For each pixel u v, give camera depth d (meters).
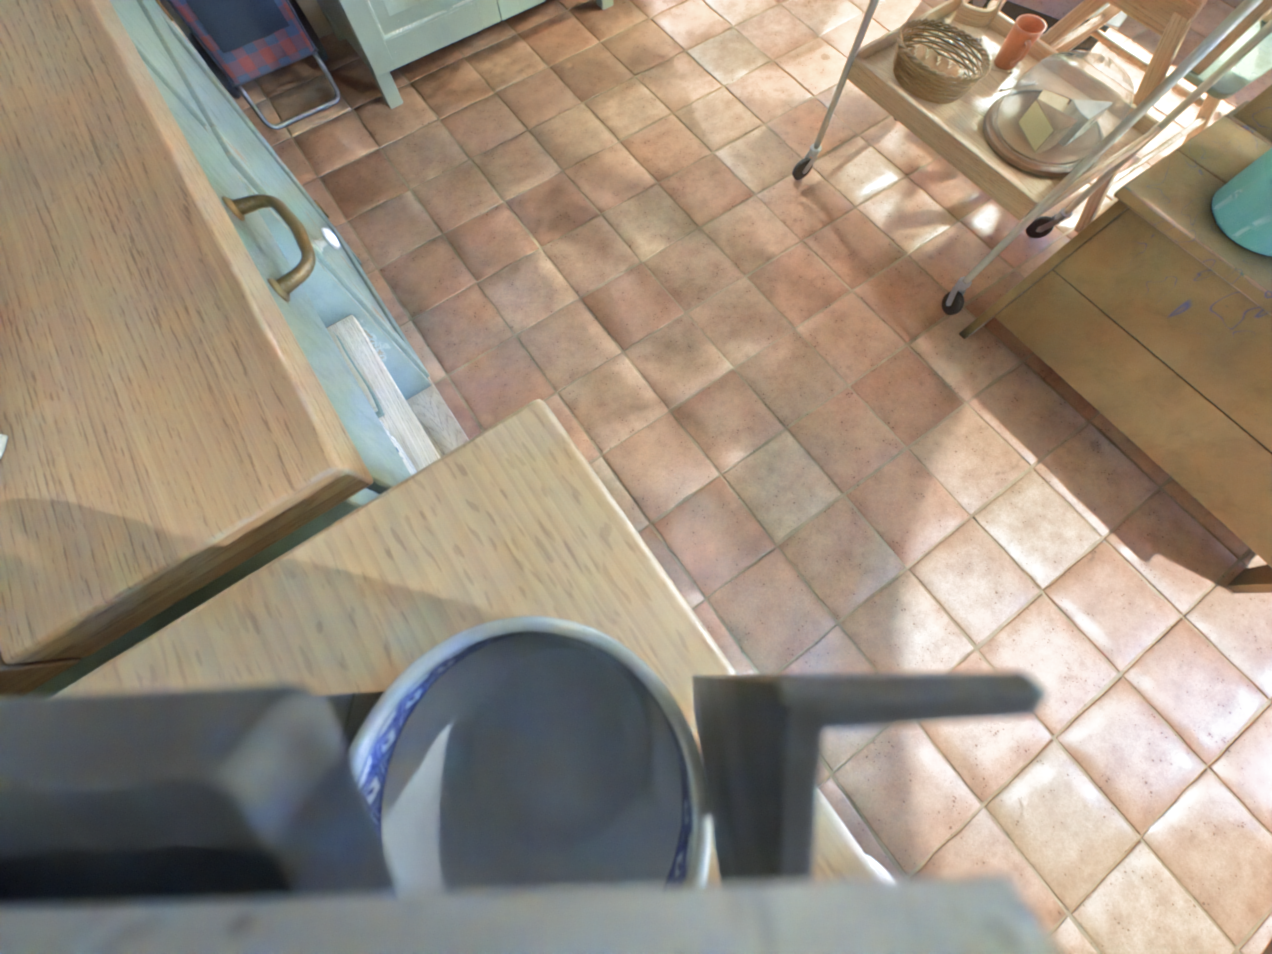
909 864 0.888
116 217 0.256
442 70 1.562
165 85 0.481
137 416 0.220
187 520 0.204
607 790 0.149
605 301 1.279
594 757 0.152
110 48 0.298
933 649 1.003
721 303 1.273
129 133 0.275
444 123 1.490
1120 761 0.935
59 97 0.285
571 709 0.156
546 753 0.152
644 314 1.264
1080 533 1.073
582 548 0.179
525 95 1.522
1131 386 0.973
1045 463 1.124
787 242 1.331
